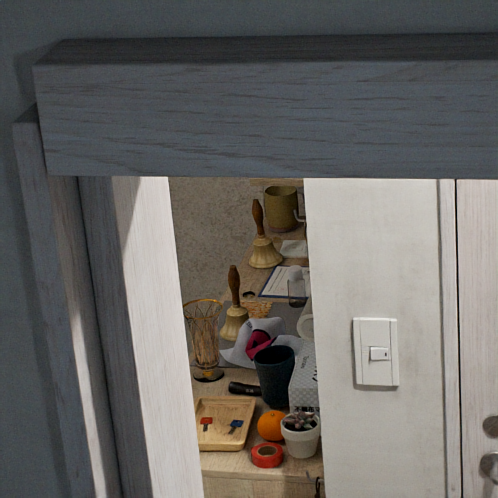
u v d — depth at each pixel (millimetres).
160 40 779
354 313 2202
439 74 705
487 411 2216
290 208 3393
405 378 2231
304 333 2403
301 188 3542
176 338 967
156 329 922
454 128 715
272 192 3450
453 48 719
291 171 747
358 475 2331
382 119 722
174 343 963
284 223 3406
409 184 2087
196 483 1025
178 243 3692
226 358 2852
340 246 2157
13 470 945
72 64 751
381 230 2130
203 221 3647
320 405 2289
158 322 926
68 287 825
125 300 863
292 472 2458
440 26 748
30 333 894
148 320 905
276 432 2530
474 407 2218
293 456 2500
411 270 2147
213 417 2633
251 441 2562
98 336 877
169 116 749
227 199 3604
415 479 2309
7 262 875
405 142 725
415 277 2151
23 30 804
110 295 863
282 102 731
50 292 822
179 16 779
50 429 923
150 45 772
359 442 2303
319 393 2280
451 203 2076
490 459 2245
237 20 772
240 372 2802
